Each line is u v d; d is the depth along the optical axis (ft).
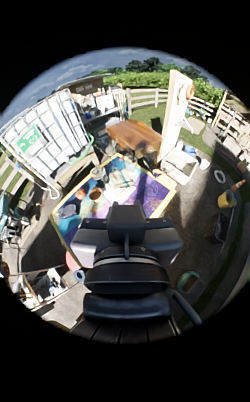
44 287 2.179
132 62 63.114
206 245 3.507
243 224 3.305
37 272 1.878
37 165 3.037
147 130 3.720
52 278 2.566
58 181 4.558
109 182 1.659
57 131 2.859
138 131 3.712
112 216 0.256
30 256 3.754
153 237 0.262
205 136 7.584
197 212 4.347
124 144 3.622
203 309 1.562
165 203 1.447
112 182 1.606
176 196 4.874
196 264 3.190
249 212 3.470
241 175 4.979
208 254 3.264
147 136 3.481
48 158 3.332
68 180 6.069
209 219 4.064
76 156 4.735
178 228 4.155
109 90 4.774
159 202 1.460
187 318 1.530
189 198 4.740
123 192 1.505
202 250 3.445
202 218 4.164
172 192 1.514
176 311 2.044
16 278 2.509
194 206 4.511
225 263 2.686
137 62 61.301
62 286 2.346
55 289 2.294
